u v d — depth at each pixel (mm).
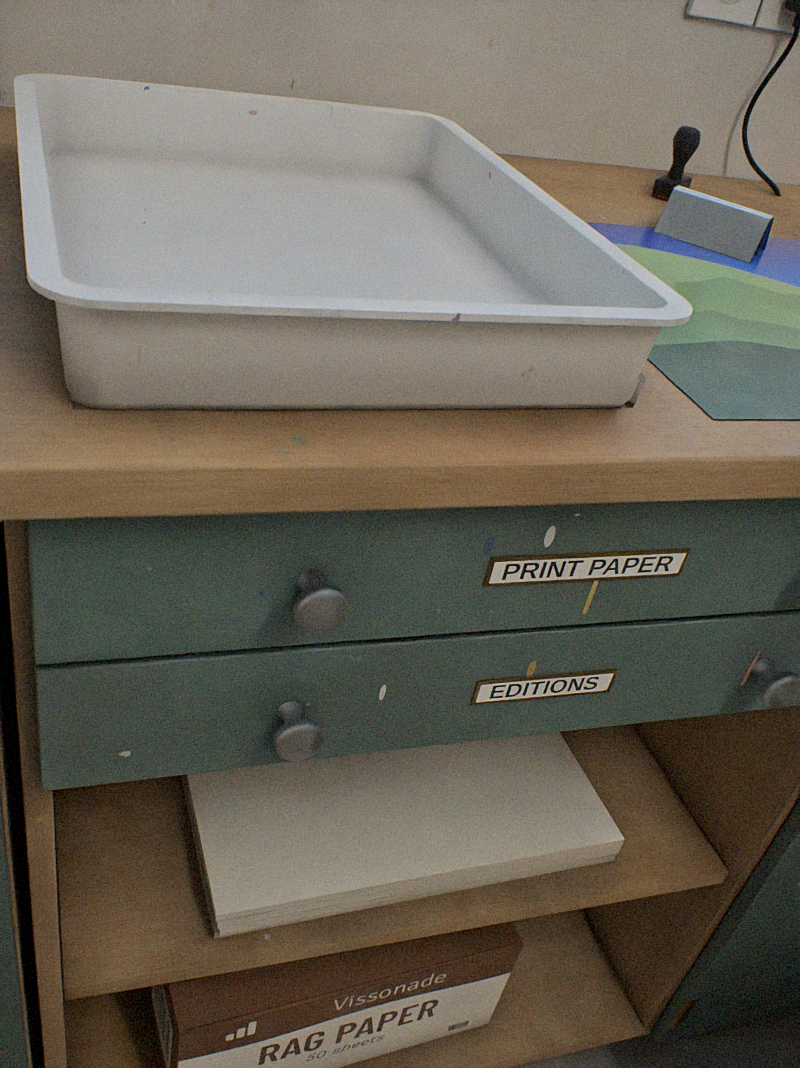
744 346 692
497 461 504
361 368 501
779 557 647
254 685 581
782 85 1096
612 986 1167
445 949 991
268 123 796
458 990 1022
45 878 663
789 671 732
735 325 724
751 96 1094
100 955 797
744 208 871
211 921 834
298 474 471
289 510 483
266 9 904
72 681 538
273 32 918
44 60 877
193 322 457
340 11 923
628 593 627
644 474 537
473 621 601
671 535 605
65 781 584
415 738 655
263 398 496
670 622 659
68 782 585
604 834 941
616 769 1062
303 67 944
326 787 930
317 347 485
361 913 868
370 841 889
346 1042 1004
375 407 522
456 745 1002
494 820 932
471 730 667
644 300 567
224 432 480
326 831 890
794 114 1123
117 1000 1055
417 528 542
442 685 630
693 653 685
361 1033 1003
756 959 1051
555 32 991
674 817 1020
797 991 1149
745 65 1070
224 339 468
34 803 615
